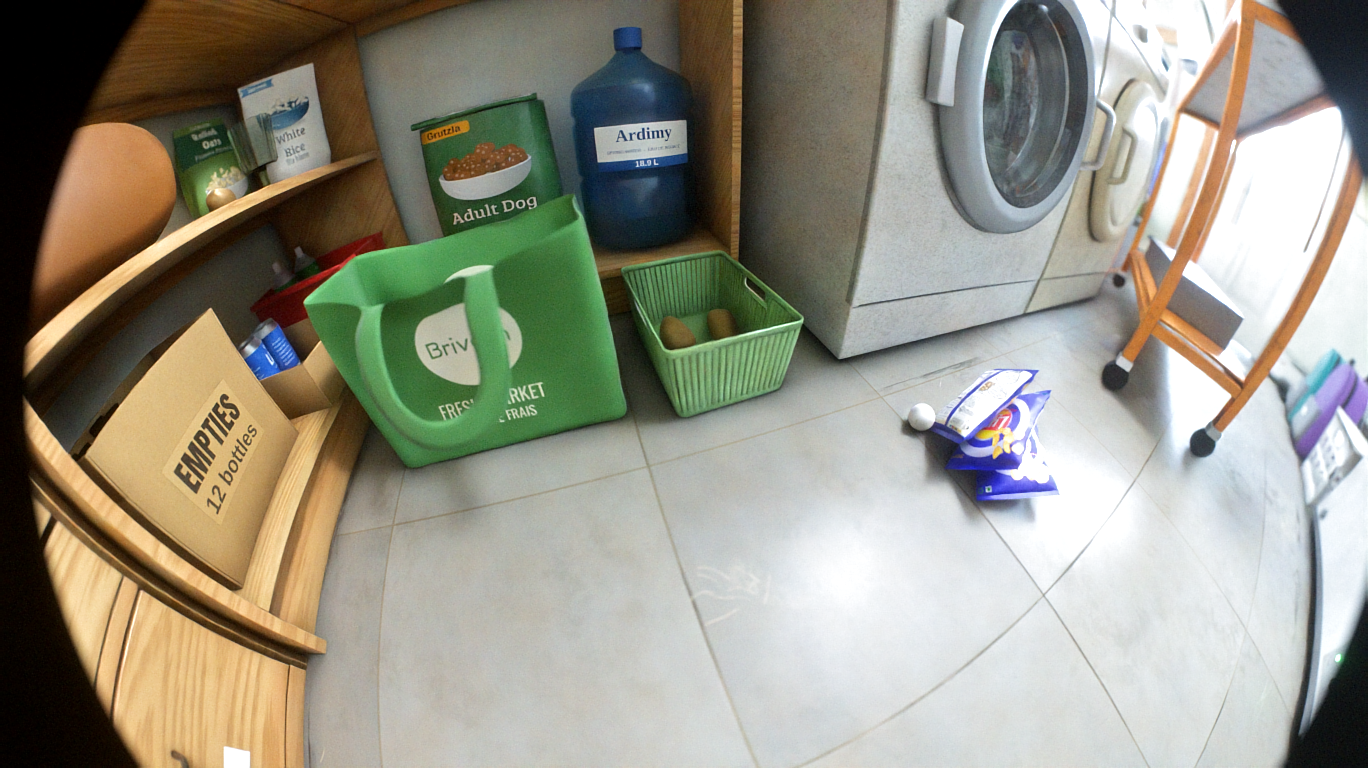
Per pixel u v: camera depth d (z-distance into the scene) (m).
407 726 0.219
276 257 0.550
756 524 0.435
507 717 0.254
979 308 0.713
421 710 0.237
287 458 0.333
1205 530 0.300
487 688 0.273
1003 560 0.366
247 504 0.236
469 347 0.433
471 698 0.261
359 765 0.165
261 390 0.301
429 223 0.769
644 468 0.499
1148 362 0.694
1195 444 0.421
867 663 0.303
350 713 0.206
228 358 0.241
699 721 0.269
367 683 0.240
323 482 0.385
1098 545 0.350
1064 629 0.280
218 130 0.219
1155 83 0.387
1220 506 0.319
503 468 0.493
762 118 0.642
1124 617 0.262
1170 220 1.131
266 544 0.235
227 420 0.230
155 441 0.115
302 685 0.203
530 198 0.682
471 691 0.267
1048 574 0.339
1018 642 0.286
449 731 0.229
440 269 0.466
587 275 0.405
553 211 0.486
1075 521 0.386
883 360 0.675
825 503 0.453
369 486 0.448
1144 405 0.558
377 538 0.385
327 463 0.405
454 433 0.337
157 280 0.188
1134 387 0.608
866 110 0.398
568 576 0.380
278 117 0.299
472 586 0.358
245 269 0.441
